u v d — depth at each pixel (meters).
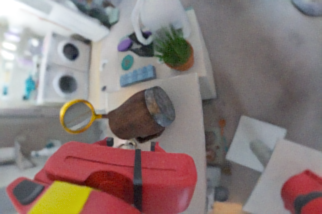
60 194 0.061
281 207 0.321
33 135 1.092
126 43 0.595
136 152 0.166
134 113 0.296
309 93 0.763
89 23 1.629
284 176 0.336
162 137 0.405
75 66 1.955
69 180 0.105
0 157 0.617
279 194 0.334
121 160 0.148
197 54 0.460
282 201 0.324
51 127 1.304
